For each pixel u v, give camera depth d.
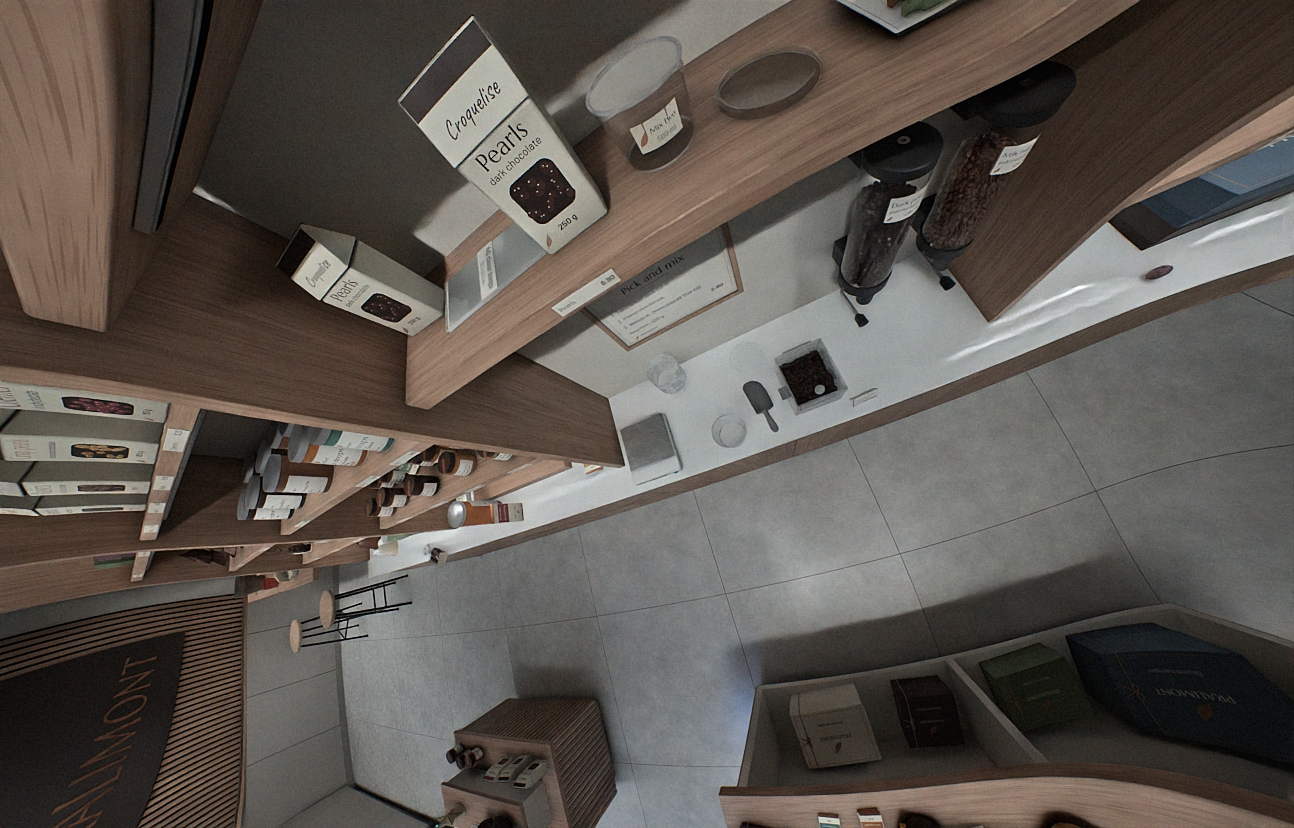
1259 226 0.501
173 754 1.983
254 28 0.206
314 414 0.354
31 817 1.637
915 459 1.386
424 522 1.325
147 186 0.155
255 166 0.292
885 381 0.807
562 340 0.801
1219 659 0.678
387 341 0.480
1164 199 0.504
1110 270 0.592
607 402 1.186
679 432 1.051
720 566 1.693
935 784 0.609
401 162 0.353
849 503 1.479
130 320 0.221
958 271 0.742
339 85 0.262
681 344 0.980
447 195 0.410
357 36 0.234
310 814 2.363
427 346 0.459
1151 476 0.947
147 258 0.223
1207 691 0.677
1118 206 0.349
